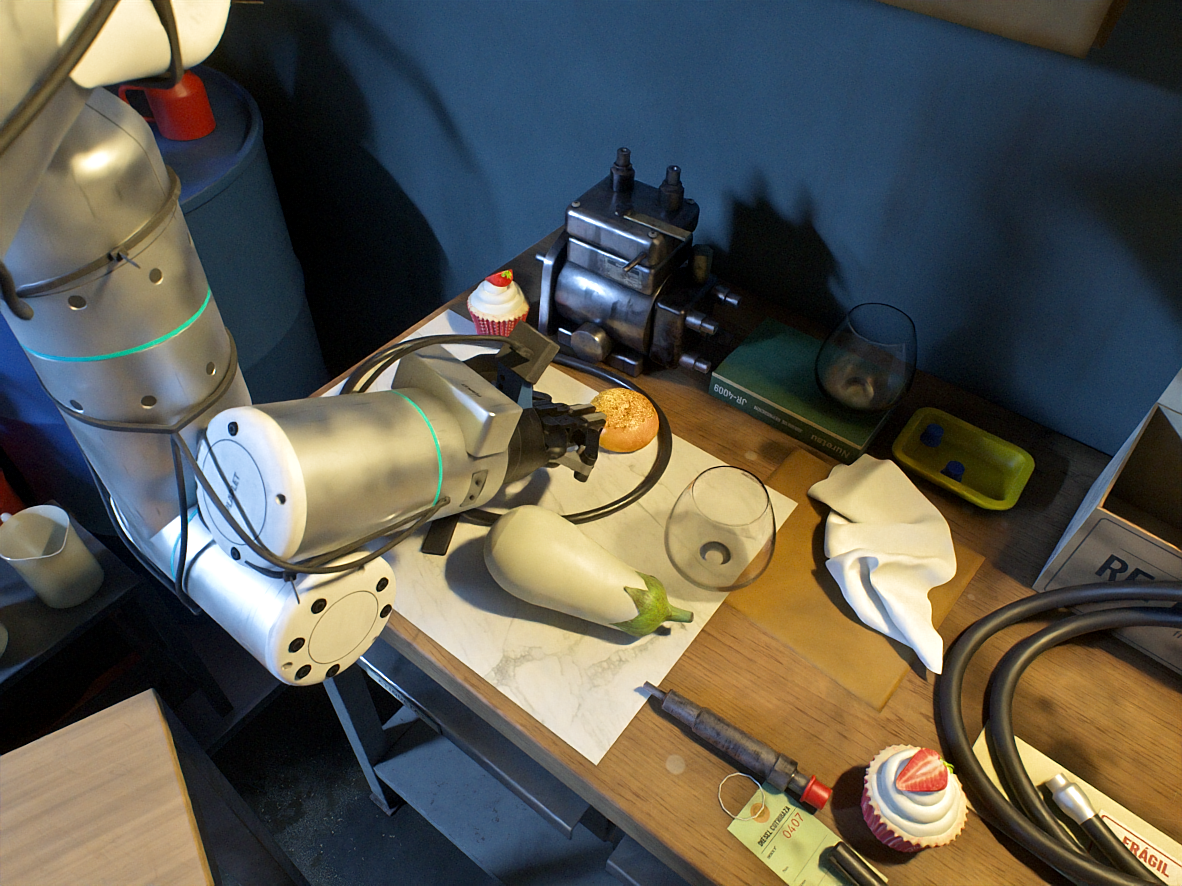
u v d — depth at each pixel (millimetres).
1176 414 720
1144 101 654
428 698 729
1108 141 685
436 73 1120
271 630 506
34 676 1359
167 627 1281
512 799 1247
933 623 701
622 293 837
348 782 1448
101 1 272
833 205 872
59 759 568
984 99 723
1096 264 747
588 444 703
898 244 853
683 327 824
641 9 875
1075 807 583
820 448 826
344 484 484
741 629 689
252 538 474
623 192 820
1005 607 688
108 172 396
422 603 692
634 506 771
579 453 695
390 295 1538
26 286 410
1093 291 762
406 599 694
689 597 707
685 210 804
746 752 600
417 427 540
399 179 1311
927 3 572
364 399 534
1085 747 633
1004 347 848
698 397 875
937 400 887
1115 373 794
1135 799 608
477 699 644
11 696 1340
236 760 1466
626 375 893
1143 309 745
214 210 1135
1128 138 675
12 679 1085
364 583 541
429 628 676
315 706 1539
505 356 628
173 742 593
